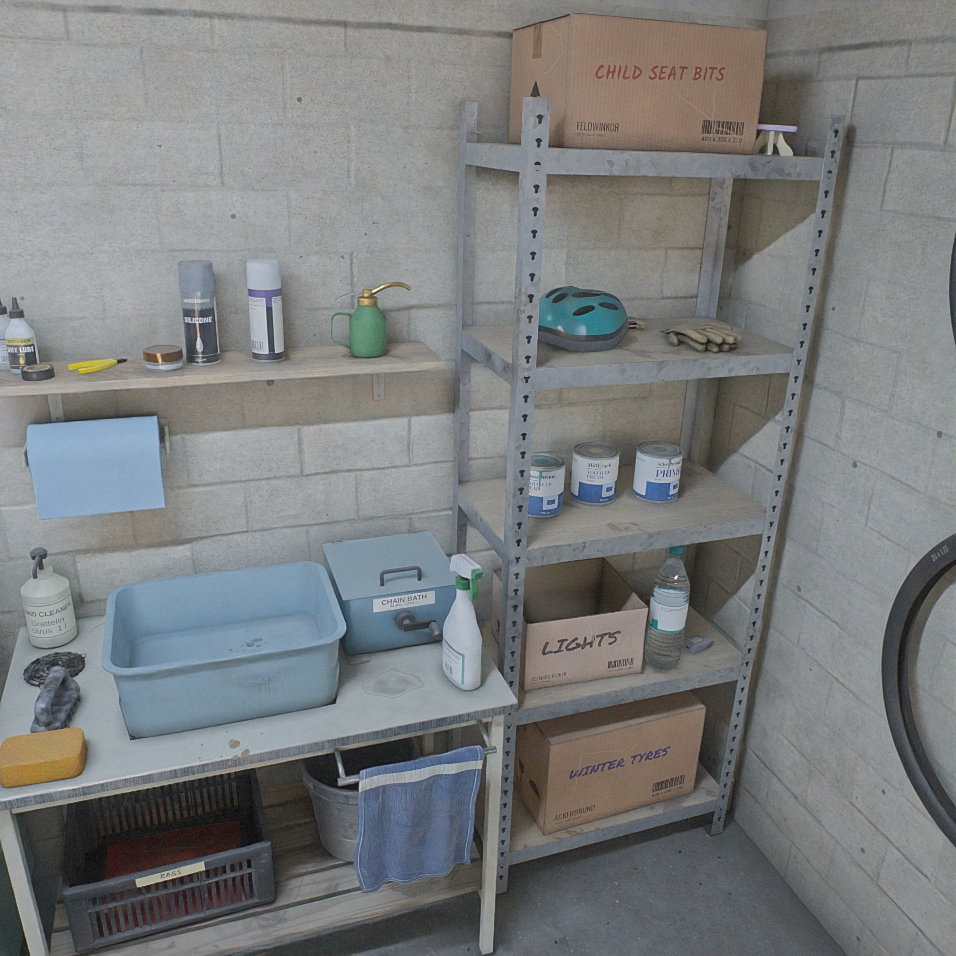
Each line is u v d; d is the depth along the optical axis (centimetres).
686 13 184.8
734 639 227.1
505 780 196.3
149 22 152.2
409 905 183.4
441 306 190.2
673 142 158.3
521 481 168.8
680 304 210.7
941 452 157.9
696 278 209.5
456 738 236.0
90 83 152.6
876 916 185.0
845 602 185.9
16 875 144.9
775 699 212.6
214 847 189.9
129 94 155.3
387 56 167.8
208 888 182.2
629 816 217.8
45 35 147.6
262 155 166.7
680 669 206.6
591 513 192.8
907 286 161.6
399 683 169.6
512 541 173.2
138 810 210.5
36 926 149.9
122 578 187.9
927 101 152.8
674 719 213.2
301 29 161.0
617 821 216.1
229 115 162.2
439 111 174.9
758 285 203.6
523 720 191.7
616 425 217.1
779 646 209.2
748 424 212.6
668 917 204.7
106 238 162.6
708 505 199.1
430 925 200.6
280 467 191.0
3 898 171.6
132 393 174.6
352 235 178.1
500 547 179.4
